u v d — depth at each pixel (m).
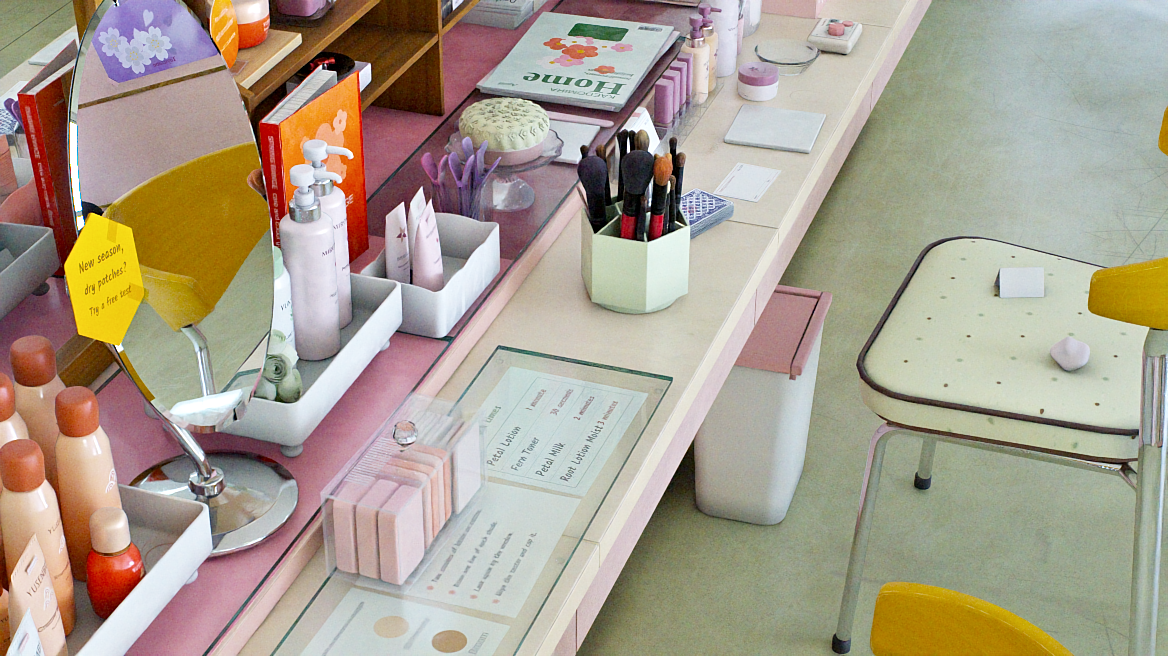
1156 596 2.539
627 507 1.857
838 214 3.907
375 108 2.508
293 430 1.804
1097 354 2.602
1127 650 2.795
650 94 2.550
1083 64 4.537
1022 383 2.545
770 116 2.539
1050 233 3.845
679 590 2.904
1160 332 2.386
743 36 2.773
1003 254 2.835
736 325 2.286
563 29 2.671
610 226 2.101
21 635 1.400
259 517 1.737
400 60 2.360
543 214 2.267
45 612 1.484
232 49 2.034
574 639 1.857
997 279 2.745
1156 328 2.379
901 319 2.685
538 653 1.661
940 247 2.863
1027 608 2.873
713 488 3.024
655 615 2.855
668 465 2.090
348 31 2.434
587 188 2.086
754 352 2.896
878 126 4.251
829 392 3.359
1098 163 4.105
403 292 2.006
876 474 2.639
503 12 2.726
